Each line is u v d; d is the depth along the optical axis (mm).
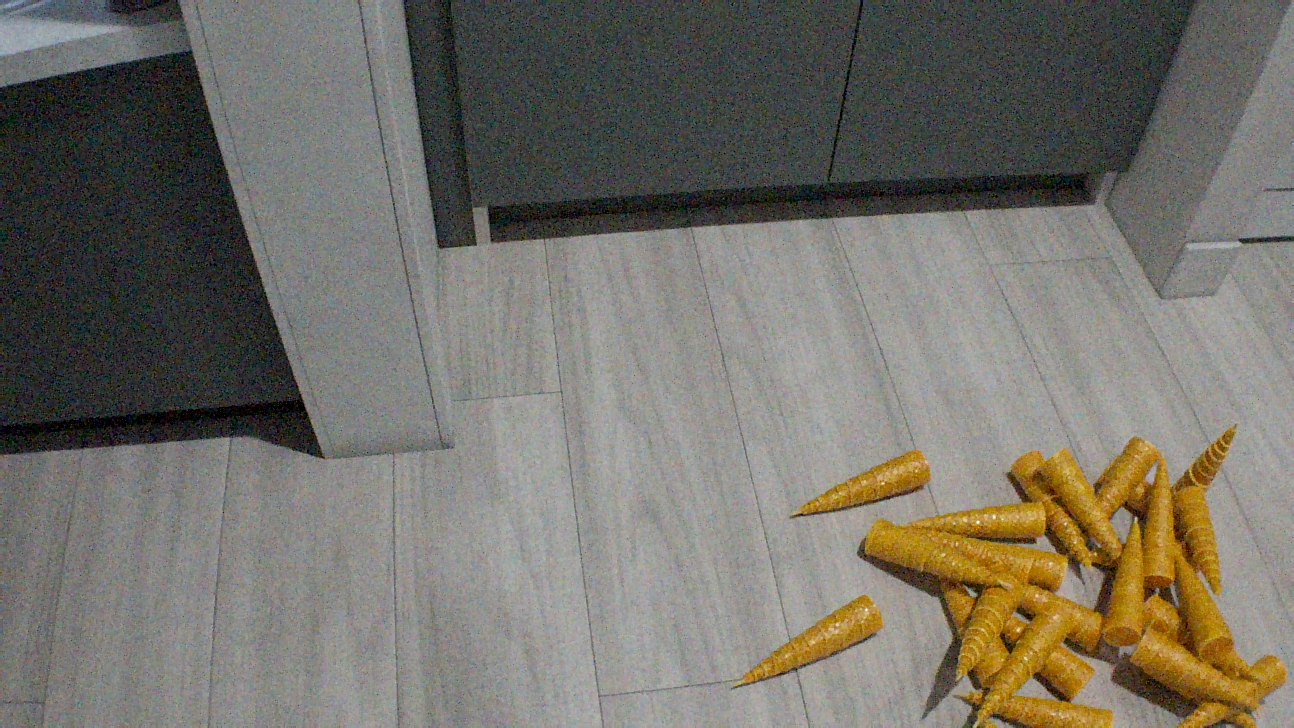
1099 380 1250
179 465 1133
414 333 1008
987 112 1276
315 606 1031
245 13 713
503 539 1091
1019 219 1435
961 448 1180
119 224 883
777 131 1261
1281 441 1193
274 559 1063
